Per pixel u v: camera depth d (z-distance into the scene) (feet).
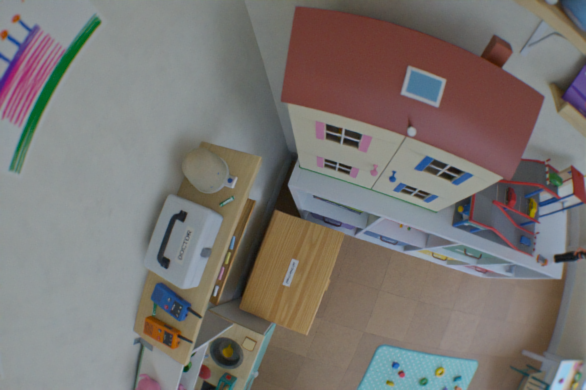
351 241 5.081
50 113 0.720
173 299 1.721
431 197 2.220
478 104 1.141
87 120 0.967
